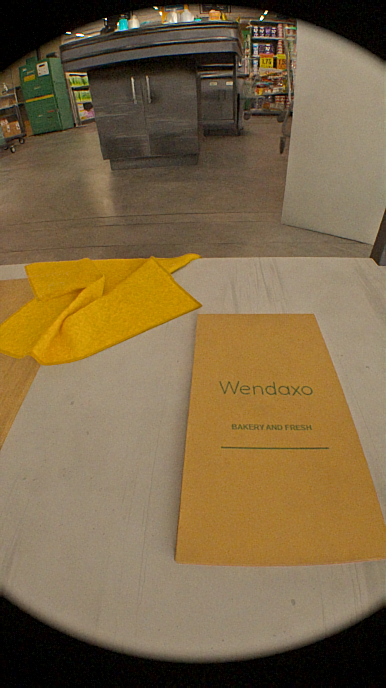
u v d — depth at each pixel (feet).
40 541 0.671
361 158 2.871
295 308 1.345
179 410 0.962
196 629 0.531
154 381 1.059
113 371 1.104
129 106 5.920
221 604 0.569
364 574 0.584
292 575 0.604
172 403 0.984
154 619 0.548
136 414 0.957
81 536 0.684
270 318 1.232
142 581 0.609
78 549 0.660
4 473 0.808
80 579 0.608
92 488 0.779
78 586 0.596
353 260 1.667
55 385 1.063
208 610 0.561
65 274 1.633
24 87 18.316
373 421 0.891
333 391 0.938
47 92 18.743
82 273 1.597
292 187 3.504
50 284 1.540
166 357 1.146
